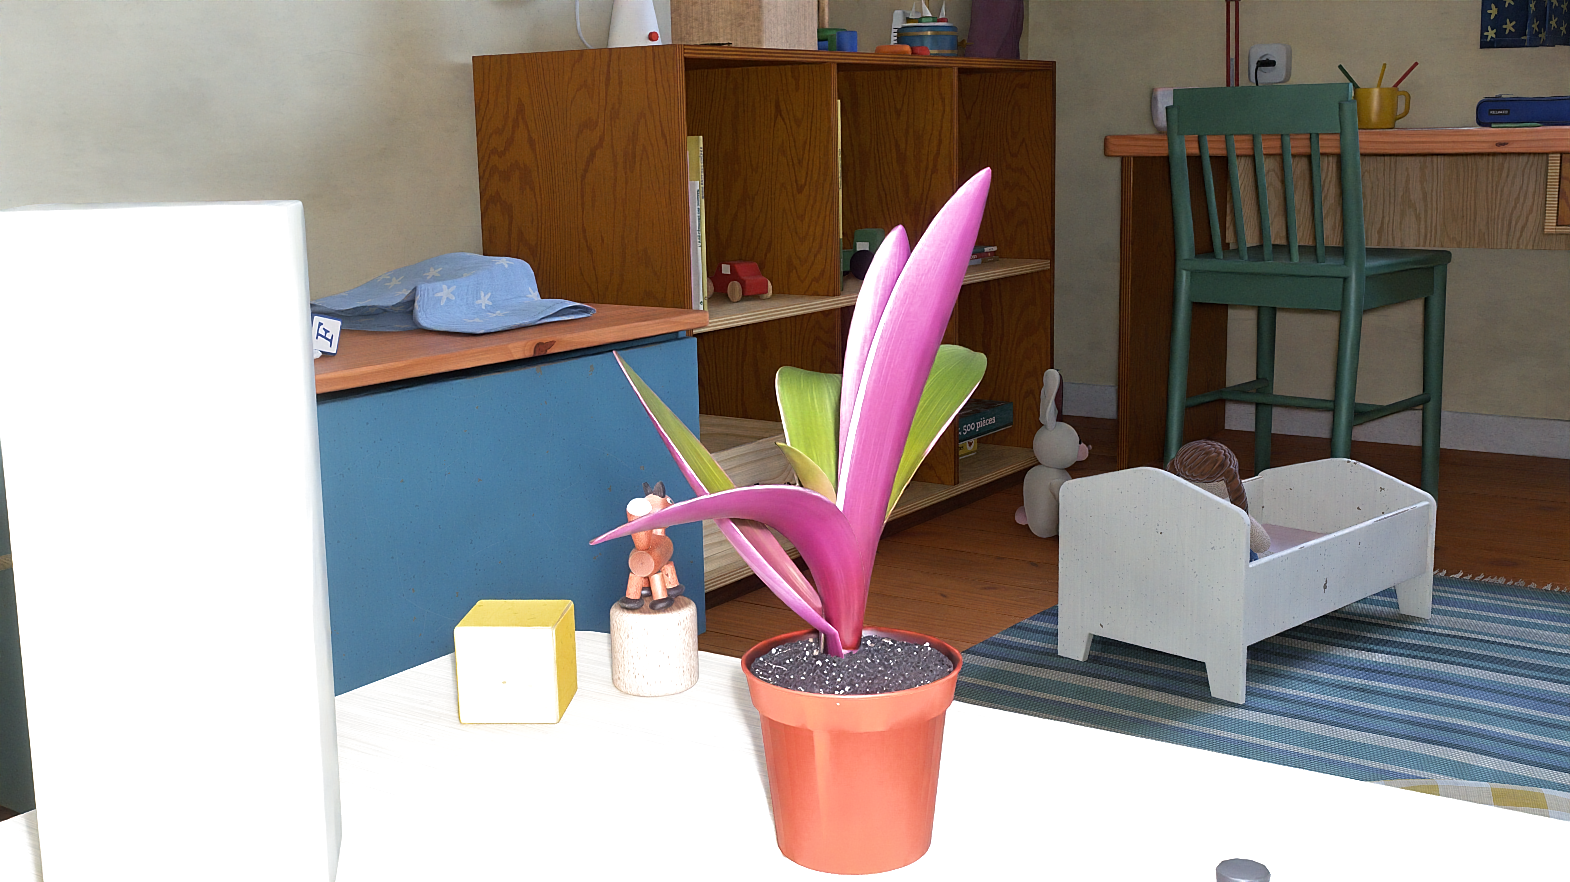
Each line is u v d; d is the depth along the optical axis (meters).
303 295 0.492
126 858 0.469
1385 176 3.391
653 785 0.583
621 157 2.267
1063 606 2.123
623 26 2.351
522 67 2.345
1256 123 2.628
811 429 0.550
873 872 0.508
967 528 2.852
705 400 2.732
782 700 0.497
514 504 1.881
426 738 0.633
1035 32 3.834
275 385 0.455
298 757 0.474
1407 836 0.528
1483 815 0.543
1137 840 0.530
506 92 2.370
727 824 0.549
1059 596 2.125
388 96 2.300
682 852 0.528
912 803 0.508
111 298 0.443
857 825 0.503
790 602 0.511
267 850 0.477
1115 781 0.577
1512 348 3.348
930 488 2.903
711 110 2.629
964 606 2.391
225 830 0.473
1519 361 3.344
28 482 0.446
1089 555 2.080
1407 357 3.470
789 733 0.502
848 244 2.965
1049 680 2.047
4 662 1.615
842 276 2.635
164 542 0.456
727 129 2.617
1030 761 0.597
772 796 0.522
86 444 0.448
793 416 0.553
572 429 1.947
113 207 0.461
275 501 0.460
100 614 0.456
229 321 0.450
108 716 0.461
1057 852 0.522
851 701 0.488
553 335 1.884
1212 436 3.630
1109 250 3.816
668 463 2.097
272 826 0.476
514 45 2.490
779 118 2.557
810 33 2.606
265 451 0.458
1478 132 2.763
